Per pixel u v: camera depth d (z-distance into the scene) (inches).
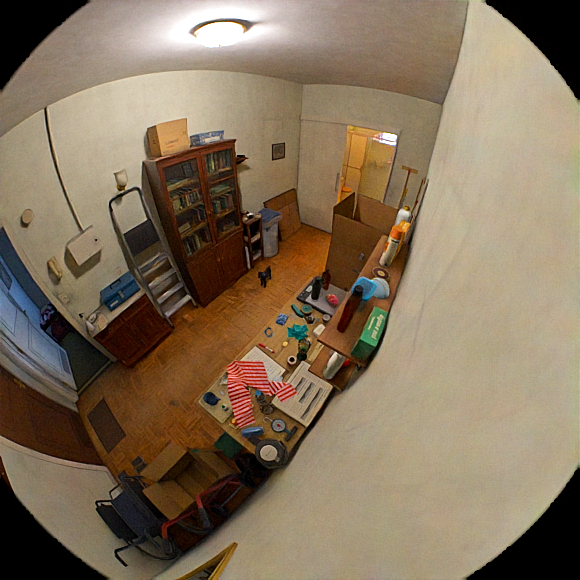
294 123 110.10
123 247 64.28
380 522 2.69
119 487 34.21
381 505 3.42
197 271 89.36
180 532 28.11
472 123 9.97
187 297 96.47
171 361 81.16
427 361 8.15
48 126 17.20
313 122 108.57
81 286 52.53
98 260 56.30
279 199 134.27
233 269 111.55
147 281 80.84
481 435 2.30
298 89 93.93
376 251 45.43
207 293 101.58
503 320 3.63
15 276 45.86
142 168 56.36
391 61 31.41
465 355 5.05
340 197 183.95
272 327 63.75
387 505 3.21
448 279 10.28
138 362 78.25
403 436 5.85
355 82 70.02
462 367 4.87
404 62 28.87
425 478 2.95
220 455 55.64
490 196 6.39
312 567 2.08
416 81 41.29
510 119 3.31
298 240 149.59
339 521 4.21
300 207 159.87
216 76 54.65
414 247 37.63
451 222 13.66
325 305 67.51
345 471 8.19
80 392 59.34
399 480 3.86
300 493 11.28
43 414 26.76
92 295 58.03
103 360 75.05
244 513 24.35
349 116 95.07
